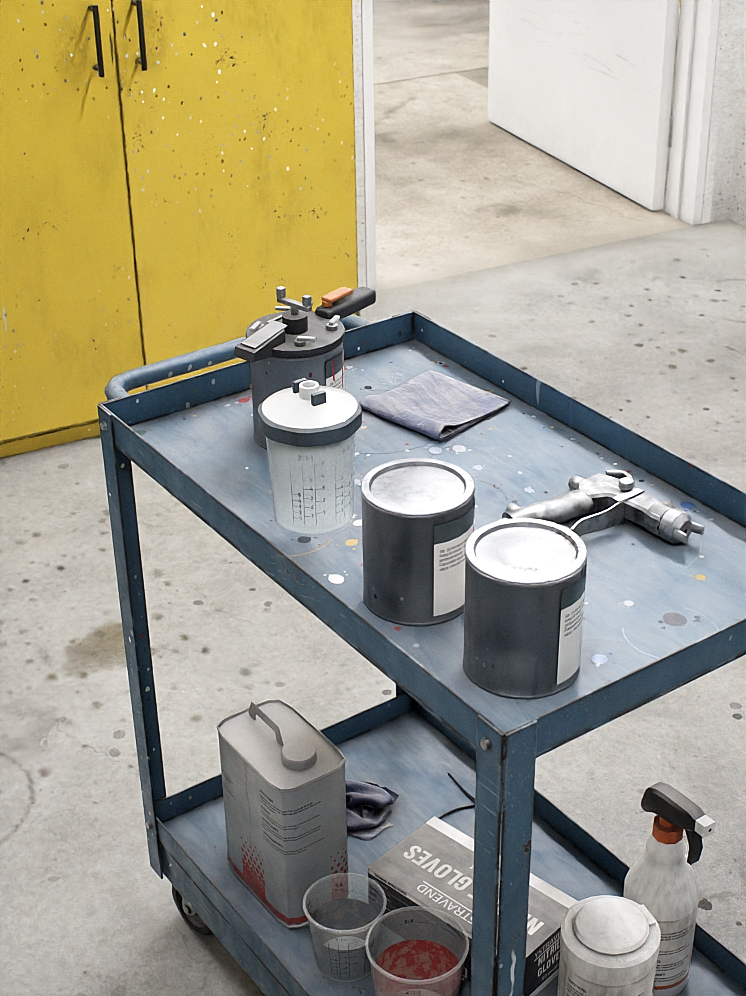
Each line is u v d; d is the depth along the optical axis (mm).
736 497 1683
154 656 2895
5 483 3458
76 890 2377
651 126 4751
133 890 2376
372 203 4218
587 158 5126
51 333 3453
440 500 1503
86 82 3238
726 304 4244
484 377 2005
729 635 1465
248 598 3055
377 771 2301
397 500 1504
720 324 4132
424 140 5513
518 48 5371
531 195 5009
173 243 3490
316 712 2745
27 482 3460
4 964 2250
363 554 1549
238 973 2231
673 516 1643
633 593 1582
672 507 1670
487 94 5994
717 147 4667
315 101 3493
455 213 4876
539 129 5365
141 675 2083
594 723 1398
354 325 2118
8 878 2401
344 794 1987
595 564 1629
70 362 3505
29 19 3127
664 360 3947
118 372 3570
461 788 2261
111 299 3482
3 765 2632
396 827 2197
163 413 1929
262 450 1852
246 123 3441
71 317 3457
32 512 3348
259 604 3037
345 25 3444
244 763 1973
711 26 4462
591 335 4082
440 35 6782
